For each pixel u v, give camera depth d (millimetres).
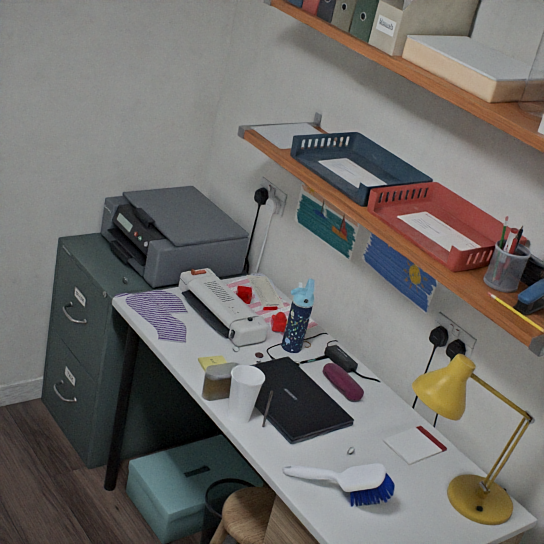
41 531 2973
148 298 2896
